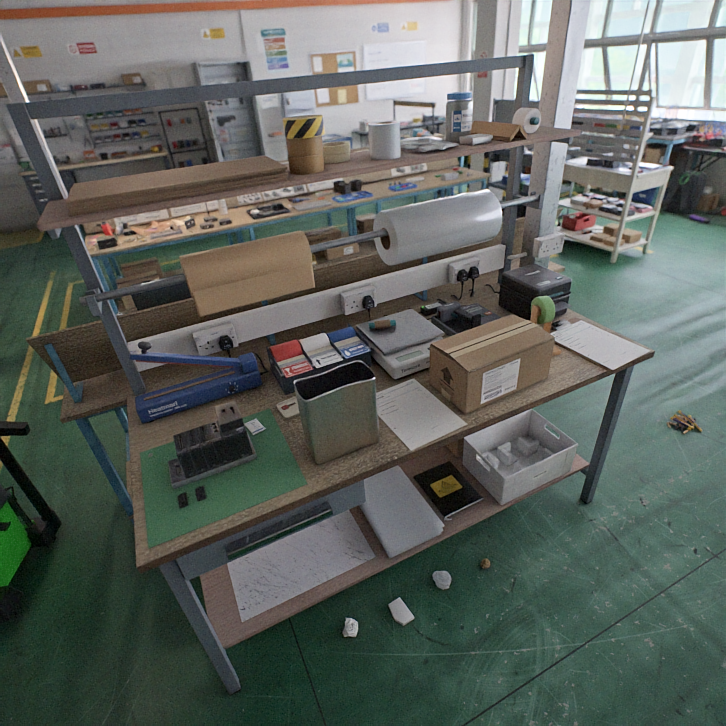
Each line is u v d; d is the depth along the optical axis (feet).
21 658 5.754
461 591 6.053
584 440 8.183
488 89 16.980
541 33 28.673
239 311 6.364
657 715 4.793
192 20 22.452
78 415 5.605
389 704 5.052
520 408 4.800
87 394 5.934
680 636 5.405
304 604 5.398
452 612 5.834
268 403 5.165
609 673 5.143
